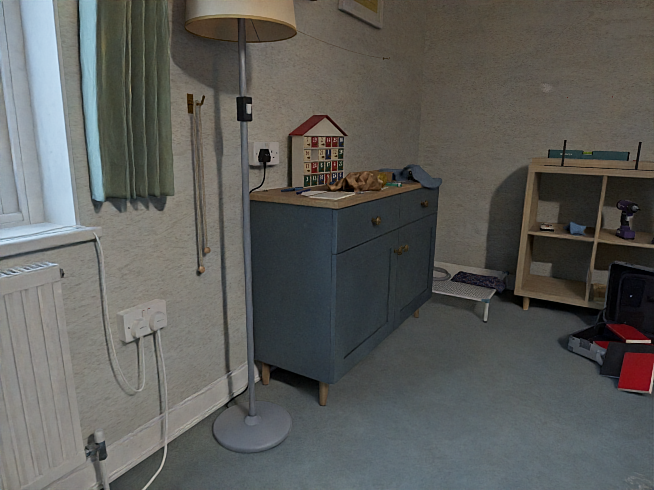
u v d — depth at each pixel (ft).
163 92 3.868
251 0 3.654
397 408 5.491
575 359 6.763
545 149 9.096
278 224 5.211
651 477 4.357
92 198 3.758
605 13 8.138
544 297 8.349
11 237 3.324
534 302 9.142
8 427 3.169
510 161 9.484
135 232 4.218
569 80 8.644
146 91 3.822
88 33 3.372
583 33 8.375
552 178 9.133
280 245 5.256
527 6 8.762
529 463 4.560
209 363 5.322
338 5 6.709
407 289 7.104
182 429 4.967
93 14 3.304
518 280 8.533
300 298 5.254
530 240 8.891
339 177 6.689
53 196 3.808
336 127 6.452
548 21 8.630
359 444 4.832
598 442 4.882
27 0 3.477
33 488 3.372
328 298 5.048
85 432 4.024
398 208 6.258
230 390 5.644
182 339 4.904
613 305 7.458
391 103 8.815
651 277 6.788
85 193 3.747
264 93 5.539
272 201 5.159
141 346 4.444
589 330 7.327
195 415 5.158
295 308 5.322
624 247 8.706
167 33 3.751
